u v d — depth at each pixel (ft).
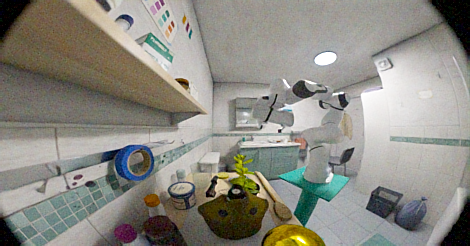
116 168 0.483
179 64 1.600
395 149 1.514
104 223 0.244
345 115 5.712
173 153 1.534
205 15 1.684
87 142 0.348
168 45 1.101
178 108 1.232
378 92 2.135
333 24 1.314
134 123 0.803
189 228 0.660
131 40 0.185
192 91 2.523
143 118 0.928
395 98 1.463
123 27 0.253
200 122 3.551
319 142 1.568
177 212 0.880
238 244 0.496
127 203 0.516
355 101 4.777
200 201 1.153
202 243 0.493
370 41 1.196
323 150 1.473
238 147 6.019
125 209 0.469
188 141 2.261
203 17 1.752
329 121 1.499
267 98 1.361
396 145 1.496
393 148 1.600
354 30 1.157
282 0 1.038
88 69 0.198
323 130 1.437
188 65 2.038
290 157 5.390
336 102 1.545
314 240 0.339
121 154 0.528
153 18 0.585
